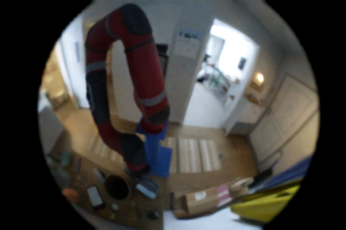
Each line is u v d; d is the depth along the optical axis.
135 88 0.265
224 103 3.088
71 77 0.896
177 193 0.669
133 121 1.743
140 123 0.748
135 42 0.147
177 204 0.569
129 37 0.130
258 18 0.419
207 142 1.763
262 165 1.196
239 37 1.776
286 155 0.661
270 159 1.033
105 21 0.078
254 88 1.378
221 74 3.385
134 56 0.174
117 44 0.796
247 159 1.539
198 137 1.823
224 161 1.486
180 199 0.618
